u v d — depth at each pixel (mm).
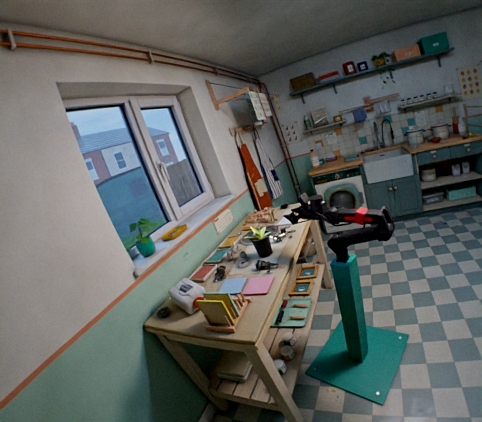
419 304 1514
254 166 2351
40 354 606
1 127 598
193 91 1728
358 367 1265
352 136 3012
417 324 1369
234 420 1195
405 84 2462
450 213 2404
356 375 1219
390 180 2537
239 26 1477
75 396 661
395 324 1457
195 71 1789
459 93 2103
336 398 1139
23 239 643
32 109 699
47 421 549
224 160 1985
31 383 551
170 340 1056
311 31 1909
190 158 1878
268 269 1156
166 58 1476
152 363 1013
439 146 2138
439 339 1189
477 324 1138
